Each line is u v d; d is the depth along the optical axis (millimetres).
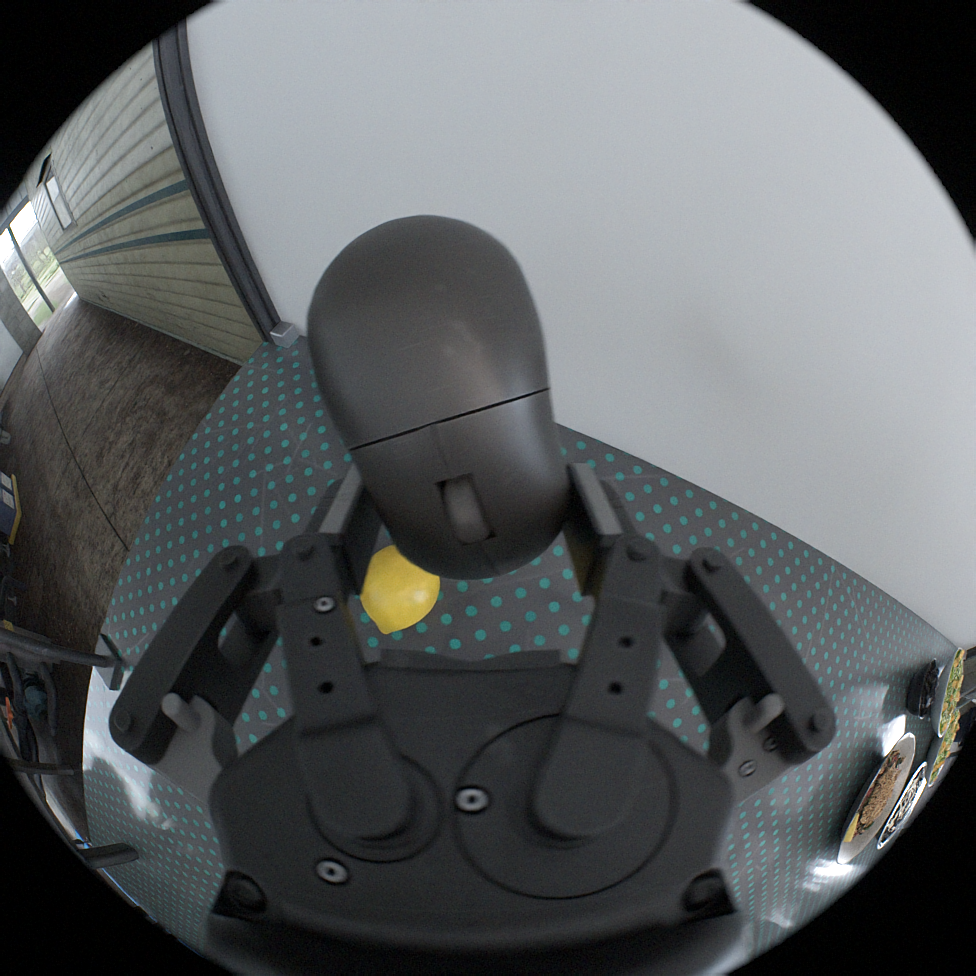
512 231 237
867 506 249
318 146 200
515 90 131
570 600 347
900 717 209
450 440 88
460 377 83
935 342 86
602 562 88
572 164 170
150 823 178
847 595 328
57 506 1149
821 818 176
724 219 152
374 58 117
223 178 241
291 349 477
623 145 143
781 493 325
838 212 92
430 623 338
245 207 281
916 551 222
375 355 81
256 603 75
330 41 97
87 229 799
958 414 93
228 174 235
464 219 241
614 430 388
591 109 128
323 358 85
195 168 199
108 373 1535
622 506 104
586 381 346
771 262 156
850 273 117
